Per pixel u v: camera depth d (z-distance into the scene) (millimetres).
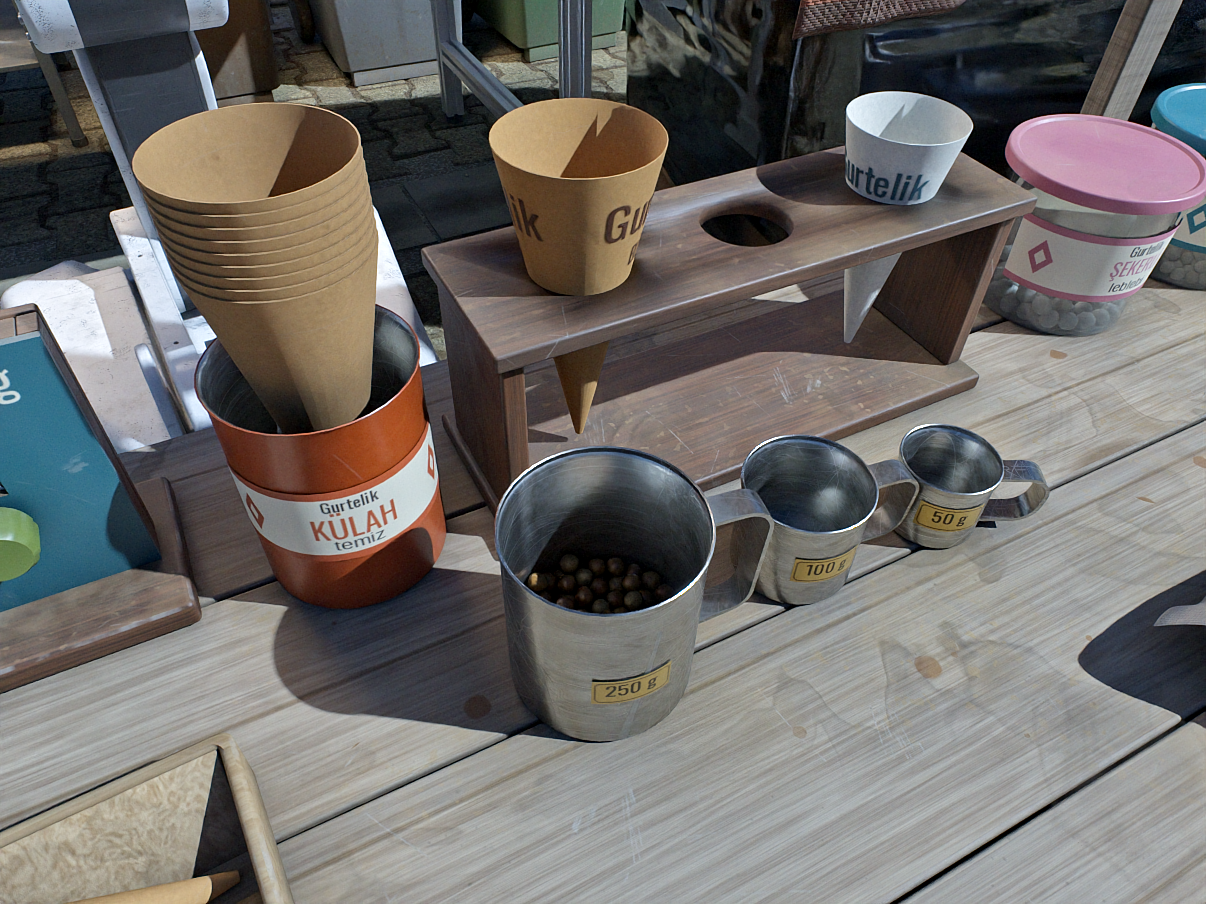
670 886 337
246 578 437
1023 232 564
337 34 2511
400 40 2592
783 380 535
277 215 284
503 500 345
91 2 884
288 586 422
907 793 365
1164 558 458
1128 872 345
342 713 386
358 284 324
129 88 1006
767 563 416
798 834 352
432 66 2691
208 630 415
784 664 408
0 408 339
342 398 361
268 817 353
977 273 502
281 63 2750
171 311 1080
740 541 428
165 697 390
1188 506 484
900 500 445
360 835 348
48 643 389
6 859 311
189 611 407
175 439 505
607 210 356
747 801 361
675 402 519
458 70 2253
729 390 527
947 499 431
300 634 414
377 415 352
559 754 374
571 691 350
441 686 396
